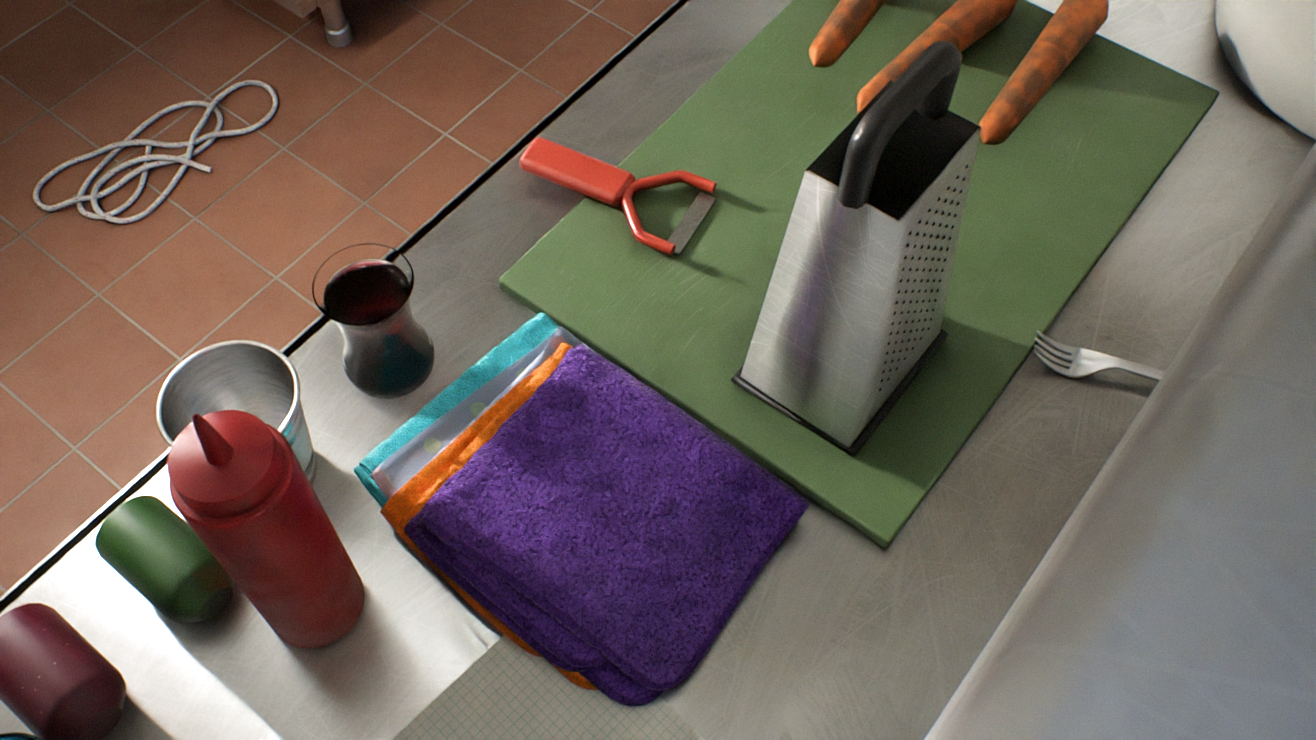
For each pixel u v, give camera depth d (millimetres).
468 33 2190
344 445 708
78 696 584
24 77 2134
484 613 640
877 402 686
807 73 855
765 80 852
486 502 648
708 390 714
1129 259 780
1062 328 751
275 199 1980
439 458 680
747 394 712
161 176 2008
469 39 2182
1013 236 775
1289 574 62
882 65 859
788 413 700
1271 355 69
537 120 2073
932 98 564
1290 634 60
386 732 618
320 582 586
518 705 625
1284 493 64
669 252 759
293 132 2061
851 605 654
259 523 512
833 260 585
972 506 685
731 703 625
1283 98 829
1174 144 817
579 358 688
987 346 730
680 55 883
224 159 2028
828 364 645
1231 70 872
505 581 626
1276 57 817
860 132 516
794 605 654
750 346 683
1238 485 65
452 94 2108
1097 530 65
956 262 764
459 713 623
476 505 646
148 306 1865
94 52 2168
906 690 628
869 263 570
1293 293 72
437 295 767
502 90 2113
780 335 656
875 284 577
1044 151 815
